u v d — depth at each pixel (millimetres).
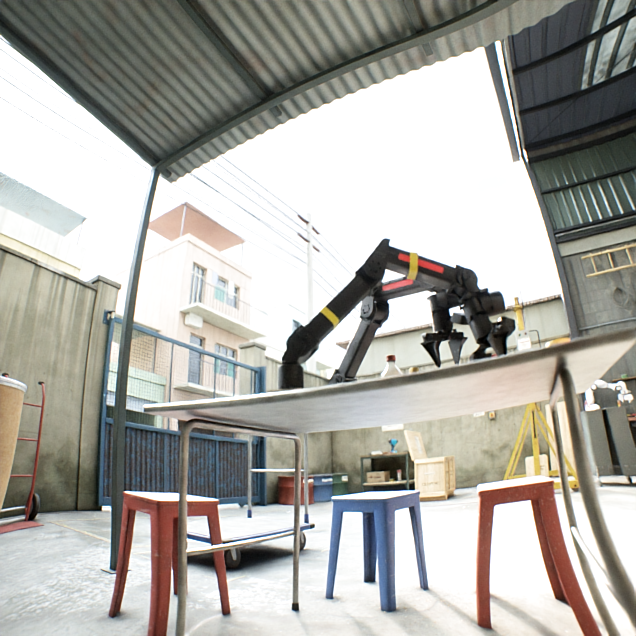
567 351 586
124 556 1244
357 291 1008
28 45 1756
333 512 1567
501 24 1575
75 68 1853
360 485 7458
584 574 907
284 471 2764
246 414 1053
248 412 1016
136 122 2216
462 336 1156
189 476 4646
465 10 1545
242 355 6576
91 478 3543
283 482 5965
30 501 2685
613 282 5950
